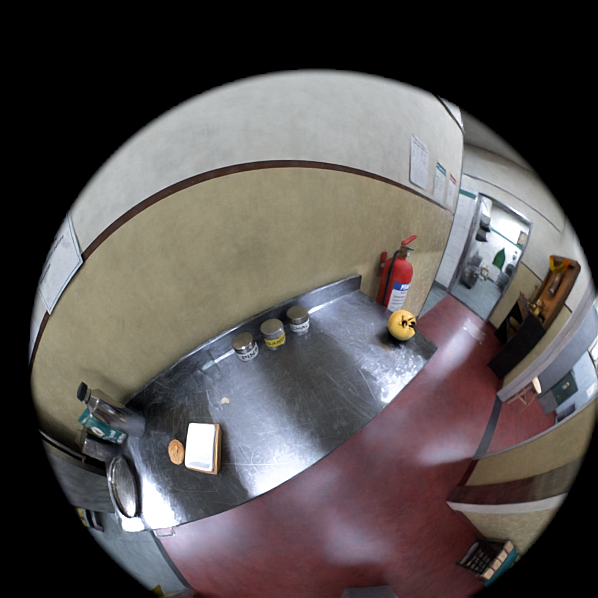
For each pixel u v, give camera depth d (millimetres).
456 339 1641
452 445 946
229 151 122
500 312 1506
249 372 463
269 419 381
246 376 455
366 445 1057
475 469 680
